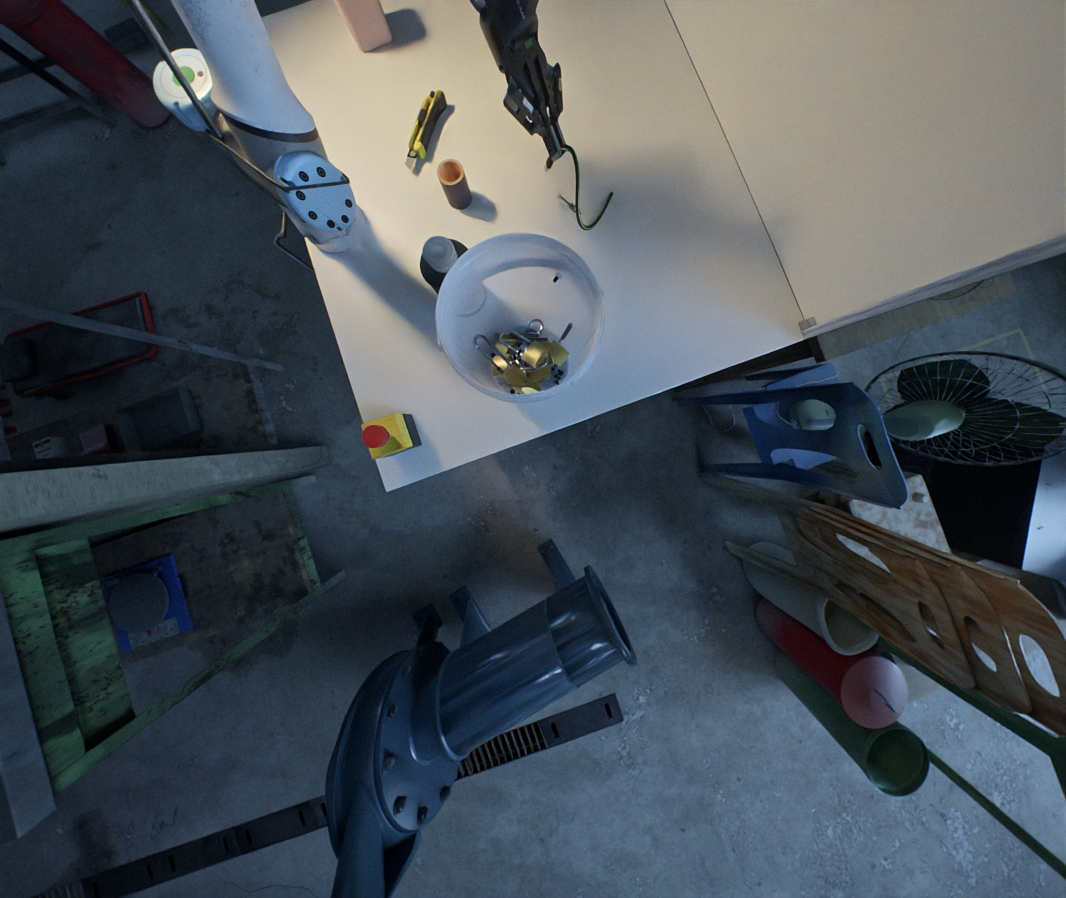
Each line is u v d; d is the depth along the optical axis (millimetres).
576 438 1343
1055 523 816
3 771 464
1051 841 1271
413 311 459
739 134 453
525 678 803
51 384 1339
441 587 1308
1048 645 423
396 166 470
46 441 1089
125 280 1364
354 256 462
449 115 475
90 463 677
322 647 1292
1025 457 855
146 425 1130
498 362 398
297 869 1246
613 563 1318
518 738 1348
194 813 1254
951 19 238
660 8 487
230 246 1375
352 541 1314
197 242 1375
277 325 1359
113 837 1246
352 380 453
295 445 1275
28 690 514
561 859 1256
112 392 1339
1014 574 1129
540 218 467
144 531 1115
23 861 1238
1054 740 646
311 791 1262
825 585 871
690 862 1258
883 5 270
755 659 1302
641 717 1287
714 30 428
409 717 859
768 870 1258
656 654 1300
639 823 1265
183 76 237
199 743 1268
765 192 448
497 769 1272
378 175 469
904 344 1375
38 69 1166
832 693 952
